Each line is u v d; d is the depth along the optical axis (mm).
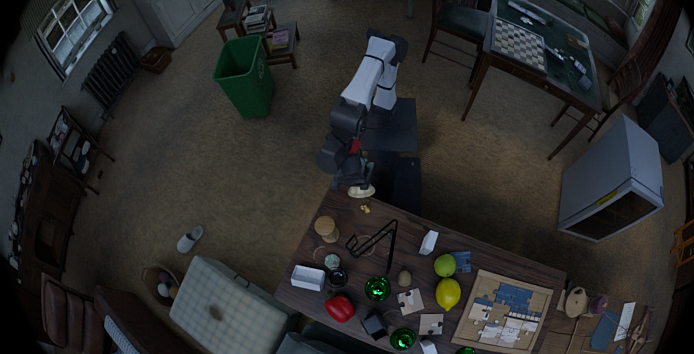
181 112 2248
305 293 840
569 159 1842
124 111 2363
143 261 1697
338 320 755
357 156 752
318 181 1904
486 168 1867
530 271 806
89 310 923
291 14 2679
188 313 1175
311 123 2092
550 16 1552
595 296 767
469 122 2024
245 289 1267
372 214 937
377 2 2680
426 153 1941
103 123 2331
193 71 2457
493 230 1687
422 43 2384
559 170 1813
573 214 1448
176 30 2544
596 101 1219
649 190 824
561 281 768
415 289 821
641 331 545
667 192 1525
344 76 2259
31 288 794
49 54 1219
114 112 2384
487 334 726
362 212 942
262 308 1205
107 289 1191
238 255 1719
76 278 1569
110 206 1903
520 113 2037
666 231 1345
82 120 1995
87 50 1721
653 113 1574
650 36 1137
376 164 1307
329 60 2345
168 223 1825
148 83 2486
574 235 1577
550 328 759
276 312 1201
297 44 2463
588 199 1303
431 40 2026
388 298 821
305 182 1906
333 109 671
